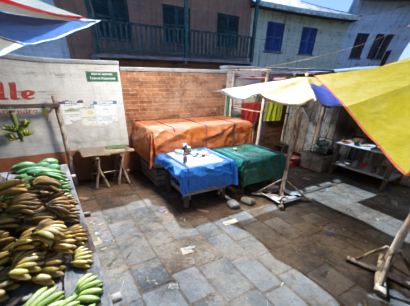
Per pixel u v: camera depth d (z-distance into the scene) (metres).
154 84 4.146
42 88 3.420
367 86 1.836
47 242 1.239
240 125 4.283
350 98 1.825
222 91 3.174
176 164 3.188
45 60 3.289
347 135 4.835
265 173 3.765
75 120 3.796
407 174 1.185
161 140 3.640
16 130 3.130
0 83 3.202
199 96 4.646
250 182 3.655
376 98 1.659
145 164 4.298
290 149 3.350
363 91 1.814
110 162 4.355
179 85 4.364
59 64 3.397
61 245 1.314
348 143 4.373
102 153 3.732
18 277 1.167
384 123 1.528
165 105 4.396
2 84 3.213
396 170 4.256
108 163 4.345
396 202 3.687
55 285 1.224
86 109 3.805
